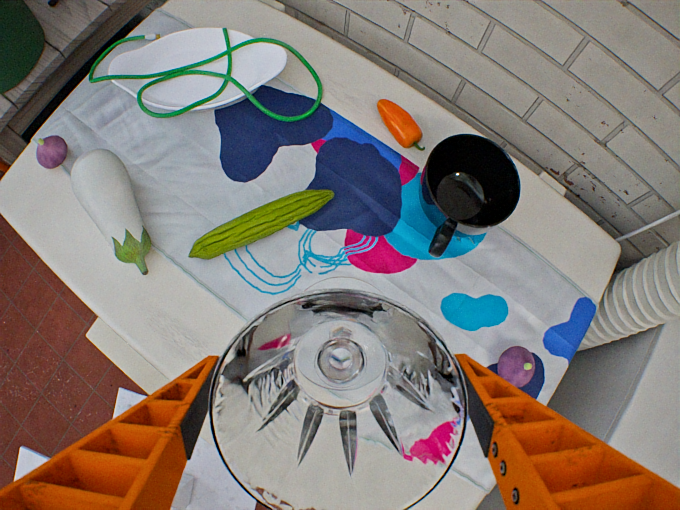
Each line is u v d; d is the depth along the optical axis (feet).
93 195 1.689
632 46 1.404
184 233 1.920
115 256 1.776
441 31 2.062
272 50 1.996
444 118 2.116
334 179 2.010
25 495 0.270
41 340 4.408
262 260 1.911
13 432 4.144
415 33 2.190
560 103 1.949
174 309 1.850
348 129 2.064
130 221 1.754
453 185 2.000
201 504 4.122
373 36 2.414
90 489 0.329
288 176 1.999
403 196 2.010
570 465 0.325
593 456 0.323
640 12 1.266
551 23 1.594
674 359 1.921
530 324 1.918
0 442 4.102
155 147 1.998
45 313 4.477
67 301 4.526
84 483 0.327
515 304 1.934
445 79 2.365
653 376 1.897
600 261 2.007
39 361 4.355
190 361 1.808
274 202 1.858
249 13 2.201
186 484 3.873
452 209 1.974
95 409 4.298
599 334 2.198
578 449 0.330
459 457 1.778
